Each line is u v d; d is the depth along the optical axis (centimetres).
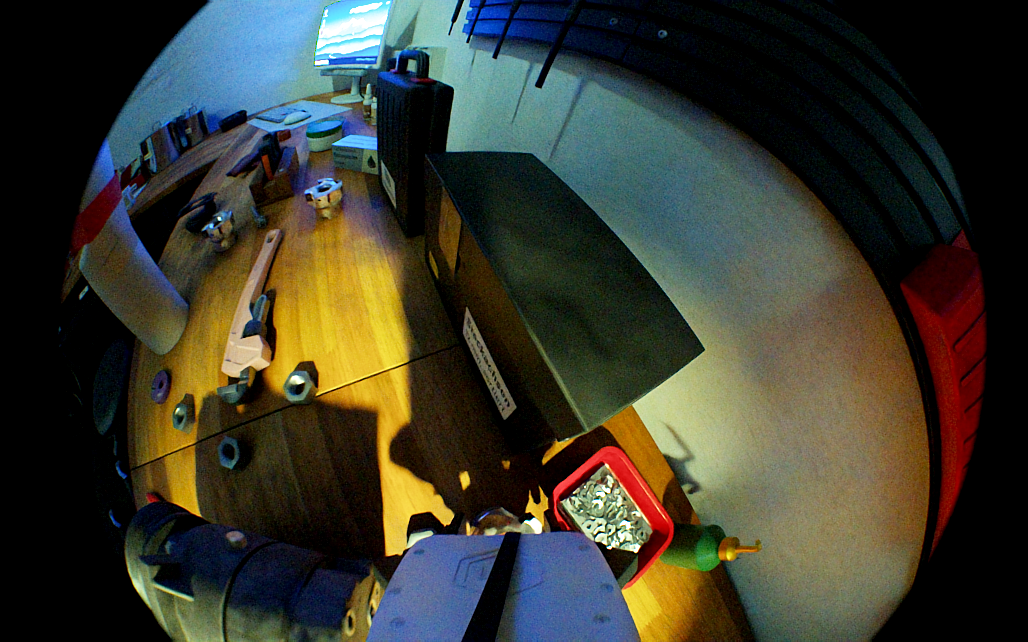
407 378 25.3
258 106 57.1
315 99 67.3
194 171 30.9
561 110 25.8
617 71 17.6
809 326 13.3
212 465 13.5
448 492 21.0
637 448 27.8
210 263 22.9
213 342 19.1
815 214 10.4
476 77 35.7
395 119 22.1
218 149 37.6
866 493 7.7
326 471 18.5
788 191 11.5
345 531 16.4
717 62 8.9
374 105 49.4
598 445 26.9
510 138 35.8
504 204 18.9
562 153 29.0
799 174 9.2
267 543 8.4
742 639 13.9
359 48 45.3
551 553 10.2
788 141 8.4
